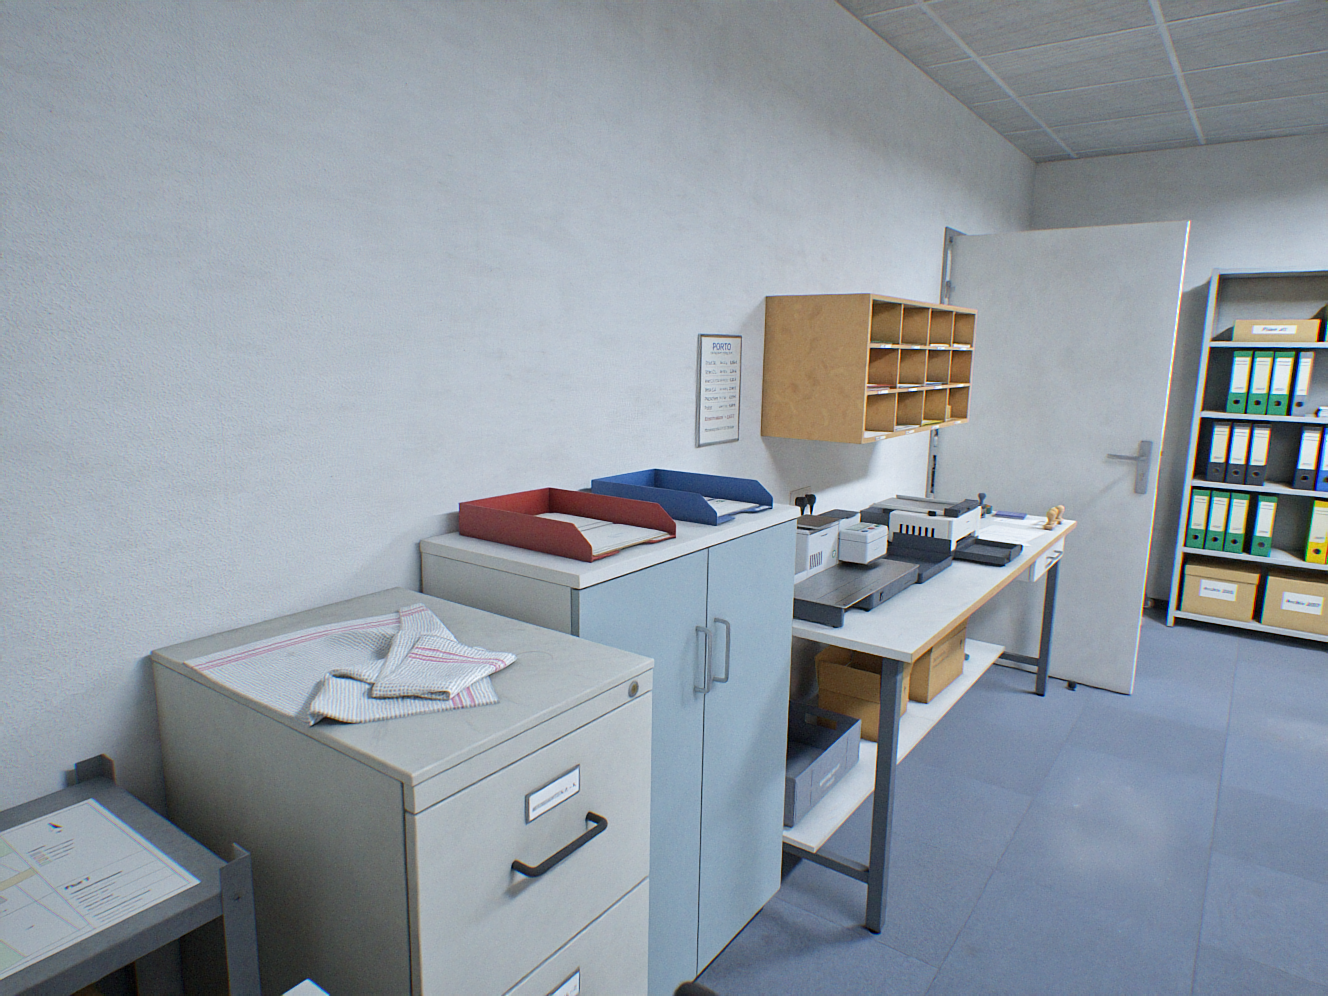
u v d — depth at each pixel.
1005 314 3.795
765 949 2.092
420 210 1.547
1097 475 3.649
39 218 1.080
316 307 1.404
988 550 2.922
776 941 2.121
